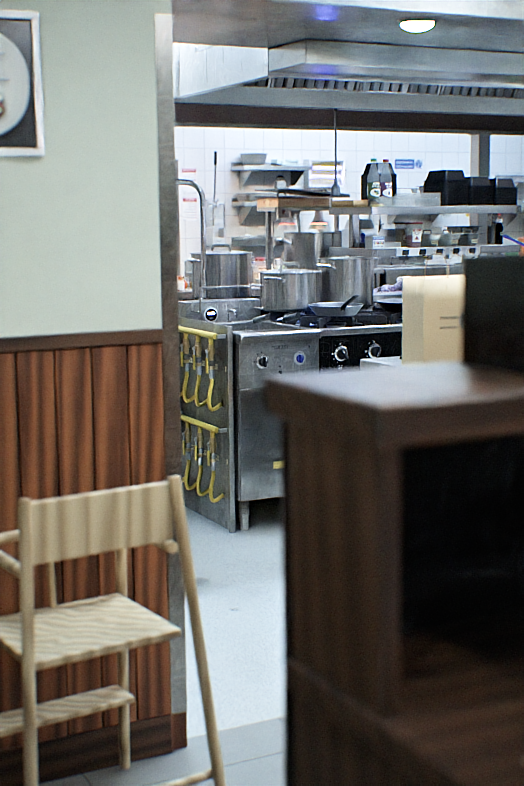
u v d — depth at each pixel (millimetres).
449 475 1469
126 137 2877
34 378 2839
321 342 5339
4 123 2734
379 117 7939
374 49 4475
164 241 2957
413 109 6170
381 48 4488
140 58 2867
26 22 2727
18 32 2722
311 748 1370
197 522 5490
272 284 5729
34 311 2829
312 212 11195
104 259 2892
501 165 12133
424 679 1323
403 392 1244
